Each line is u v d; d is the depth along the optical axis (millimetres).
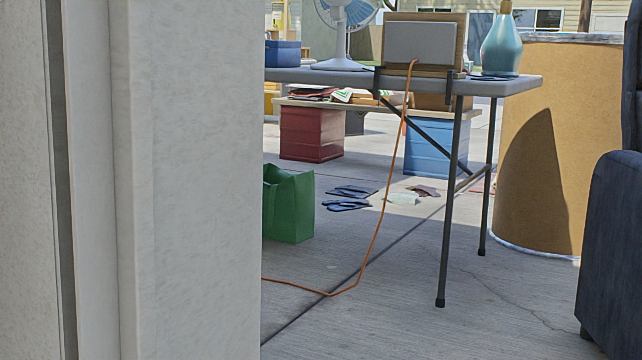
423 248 2711
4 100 390
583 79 2480
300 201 2678
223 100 530
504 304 2149
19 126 388
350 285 2267
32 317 415
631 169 1602
